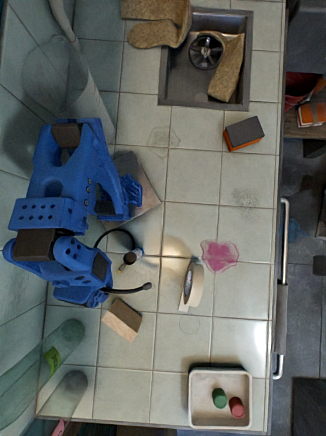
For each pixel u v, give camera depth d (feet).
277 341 1.391
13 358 1.035
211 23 1.430
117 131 1.334
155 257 1.294
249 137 1.238
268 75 1.352
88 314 1.277
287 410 3.919
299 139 4.178
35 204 0.417
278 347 1.386
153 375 1.258
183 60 1.497
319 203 4.114
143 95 1.346
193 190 1.315
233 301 1.280
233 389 1.245
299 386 3.785
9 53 0.887
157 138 1.331
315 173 4.144
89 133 0.527
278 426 3.904
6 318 0.972
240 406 1.185
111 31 1.367
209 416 1.226
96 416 1.247
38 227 0.399
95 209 0.831
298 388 3.809
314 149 3.820
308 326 3.996
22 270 1.056
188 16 1.271
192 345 1.267
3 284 0.940
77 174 0.478
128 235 1.301
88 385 1.256
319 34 1.547
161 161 1.324
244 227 1.303
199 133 1.333
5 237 0.933
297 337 3.985
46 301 1.281
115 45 1.363
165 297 1.281
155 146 1.329
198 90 1.486
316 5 1.376
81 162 0.492
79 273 0.468
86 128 0.531
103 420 1.247
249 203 1.310
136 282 1.286
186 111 1.340
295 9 1.421
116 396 1.252
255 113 1.339
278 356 1.401
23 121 0.994
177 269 1.290
